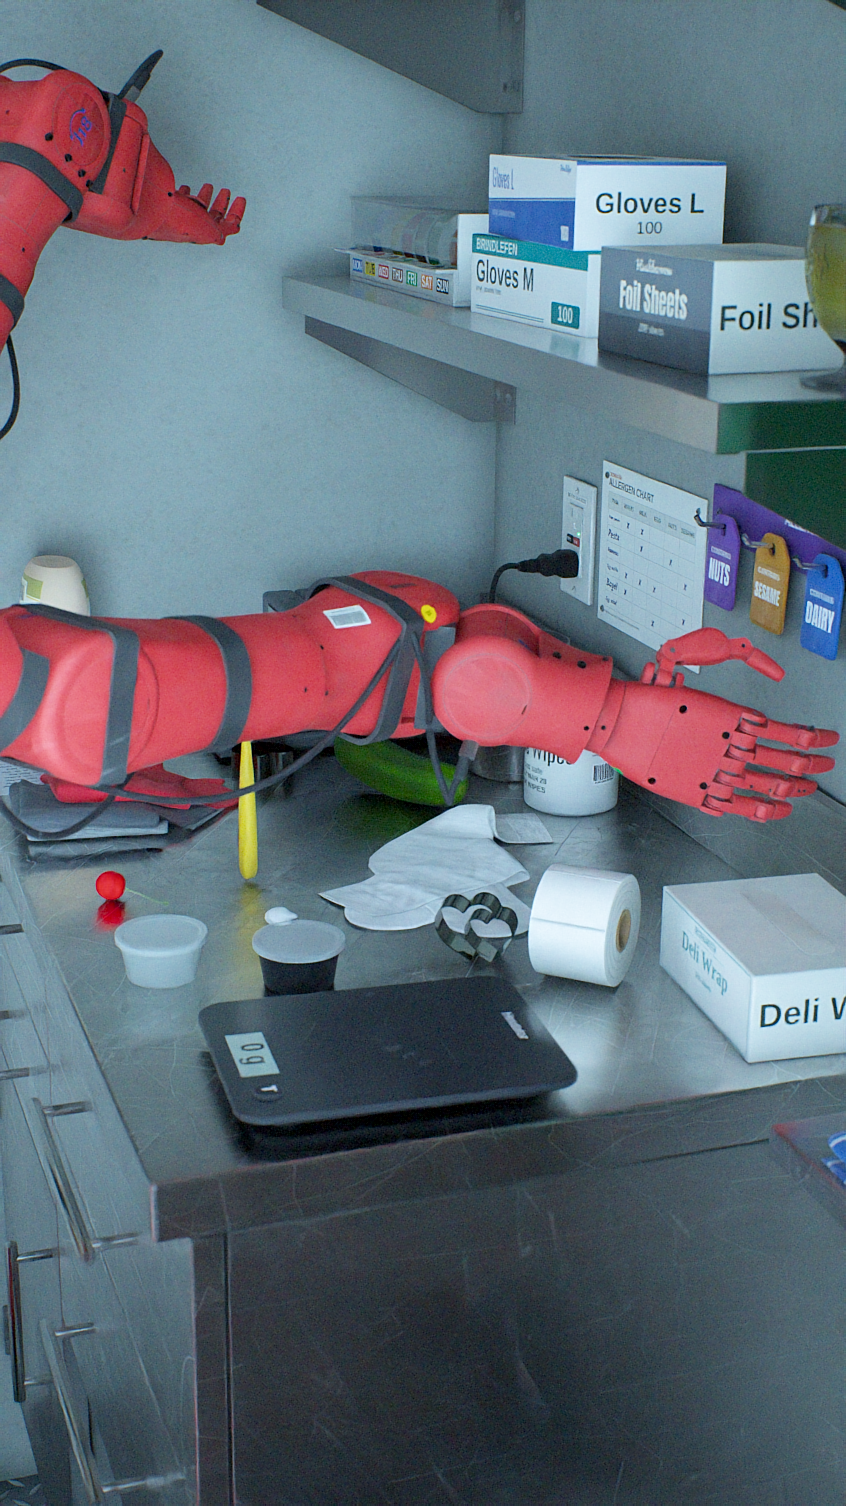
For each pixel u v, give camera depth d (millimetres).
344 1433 1261
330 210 2003
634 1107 1264
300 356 2036
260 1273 1207
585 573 1927
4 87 1528
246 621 1263
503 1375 1289
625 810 1799
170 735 1186
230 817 1770
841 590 1460
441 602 1361
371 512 2109
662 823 1767
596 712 1361
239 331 2008
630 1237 1291
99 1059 1319
